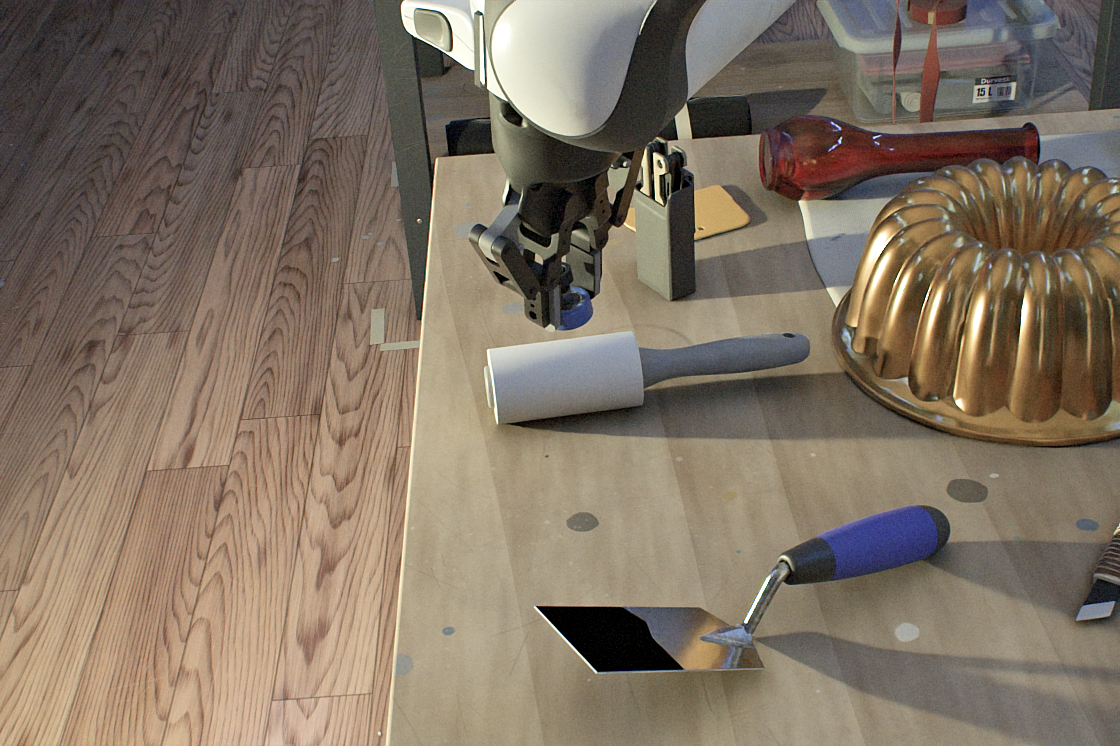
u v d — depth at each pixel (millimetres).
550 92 686
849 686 874
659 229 1198
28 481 2541
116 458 2579
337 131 3583
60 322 2951
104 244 3198
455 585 964
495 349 1088
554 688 886
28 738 2069
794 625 917
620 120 687
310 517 2419
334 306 2939
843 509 1002
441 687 892
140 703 2109
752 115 2955
